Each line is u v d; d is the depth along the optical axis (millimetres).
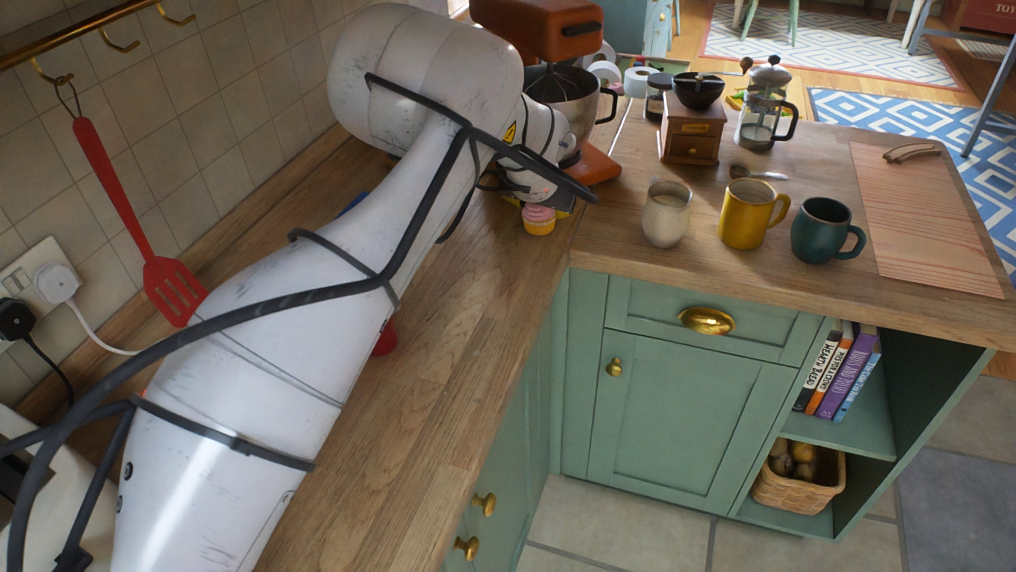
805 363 996
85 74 699
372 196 294
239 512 249
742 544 1463
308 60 1127
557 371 1224
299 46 1092
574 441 1397
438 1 1622
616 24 2639
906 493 1536
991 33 4525
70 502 445
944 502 1505
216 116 933
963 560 1379
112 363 808
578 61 2425
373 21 320
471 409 731
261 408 253
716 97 1089
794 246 919
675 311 1030
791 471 1467
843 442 1122
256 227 1055
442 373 778
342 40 320
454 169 315
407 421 720
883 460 1151
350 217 288
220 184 974
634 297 1040
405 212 295
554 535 1510
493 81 319
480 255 966
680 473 1355
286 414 260
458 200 339
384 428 713
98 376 790
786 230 989
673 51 4155
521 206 986
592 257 963
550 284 906
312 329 268
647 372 1160
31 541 416
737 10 4416
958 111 3340
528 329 834
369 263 284
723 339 1024
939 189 1073
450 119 303
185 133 879
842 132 1259
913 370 1102
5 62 555
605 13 2622
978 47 4229
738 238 936
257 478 253
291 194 1137
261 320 260
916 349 1108
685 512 1541
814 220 866
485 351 805
